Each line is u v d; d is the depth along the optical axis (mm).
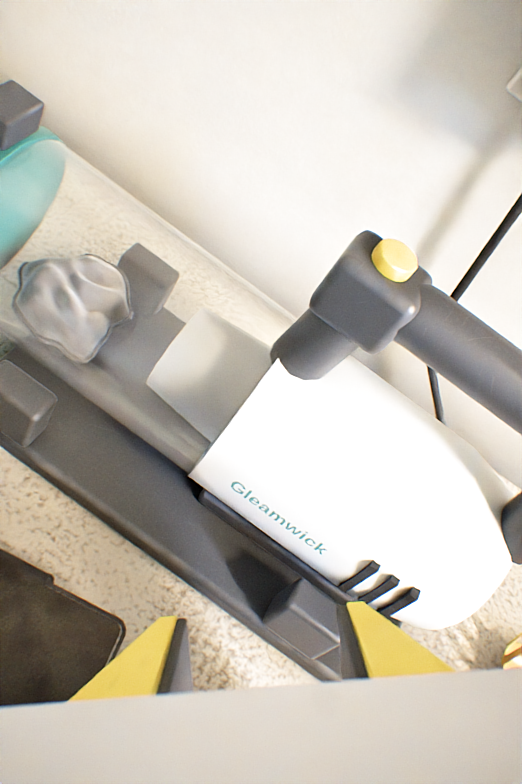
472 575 311
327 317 281
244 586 350
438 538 306
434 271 431
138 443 367
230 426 306
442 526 306
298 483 307
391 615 336
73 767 58
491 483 325
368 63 376
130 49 430
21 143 313
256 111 419
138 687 112
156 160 469
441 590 312
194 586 347
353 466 305
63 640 287
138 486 355
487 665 397
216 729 61
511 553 316
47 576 298
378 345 279
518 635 417
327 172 423
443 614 319
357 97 389
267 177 441
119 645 295
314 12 372
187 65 420
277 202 449
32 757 59
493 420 477
